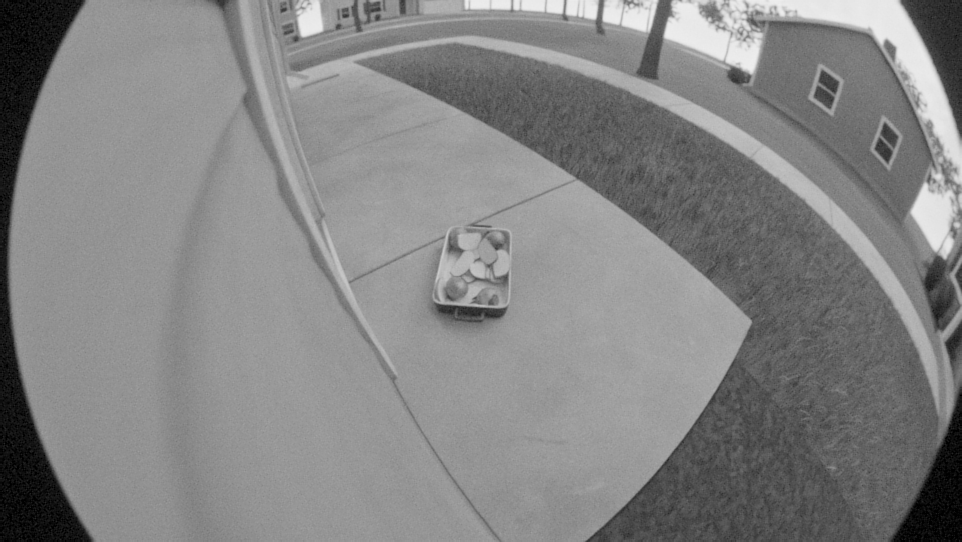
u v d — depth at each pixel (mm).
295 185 341
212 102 107
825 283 1040
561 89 2755
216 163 121
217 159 123
